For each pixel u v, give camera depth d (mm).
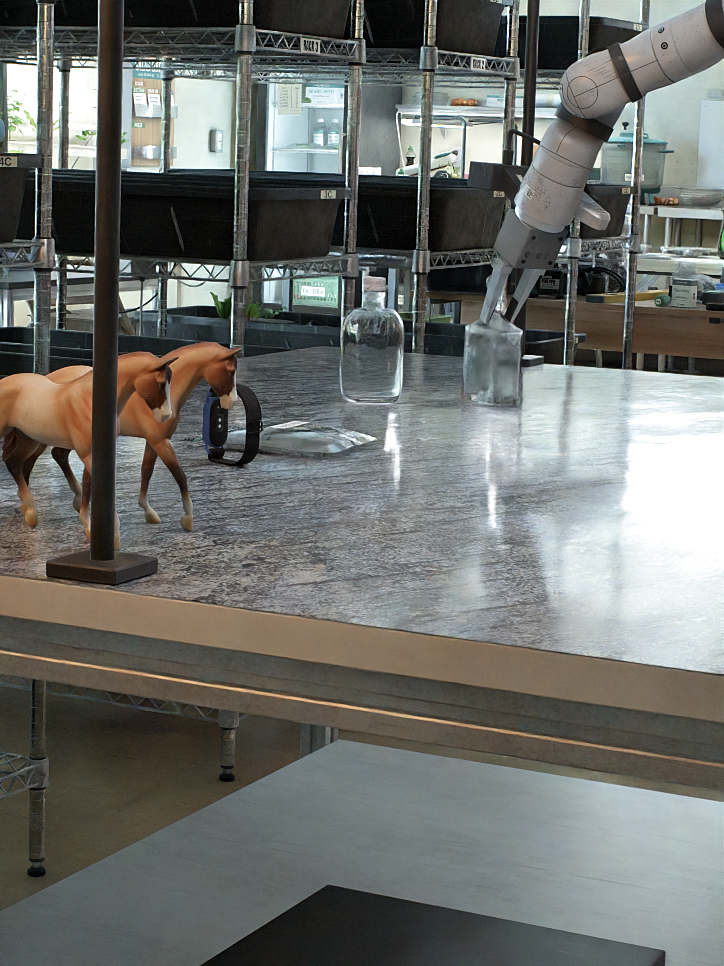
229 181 4741
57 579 1576
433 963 2131
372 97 12234
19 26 4061
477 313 6487
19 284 5975
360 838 3005
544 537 1814
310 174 6162
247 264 3914
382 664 1461
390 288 9155
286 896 2764
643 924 2707
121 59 1538
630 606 1550
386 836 3018
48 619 1575
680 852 2991
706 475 2195
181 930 2633
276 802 3156
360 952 2154
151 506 1900
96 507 1582
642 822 3119
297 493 1996
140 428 1783
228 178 5166
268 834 3009
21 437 1760
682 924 2711
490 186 2685
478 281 6228
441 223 4570
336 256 4326
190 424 2449
